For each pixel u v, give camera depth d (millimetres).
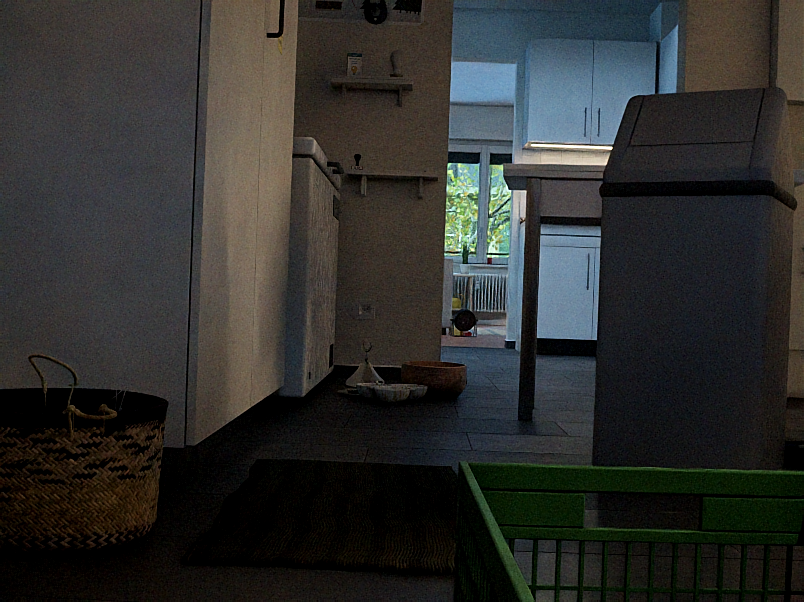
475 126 13103
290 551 1396
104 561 1326
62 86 1800
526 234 3047
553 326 6542
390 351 4232
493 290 13108
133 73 1797
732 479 874
